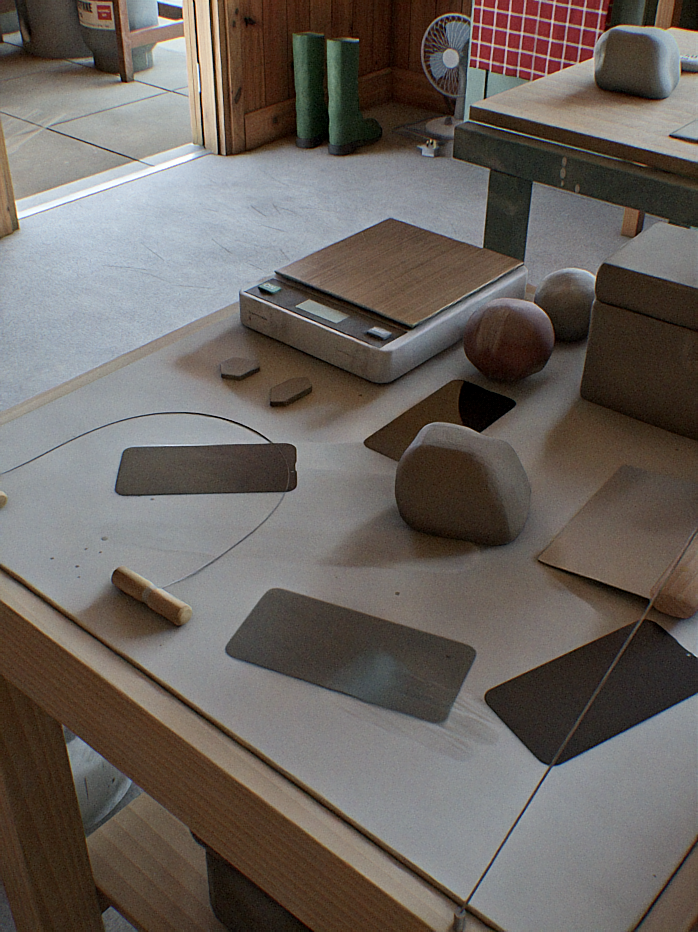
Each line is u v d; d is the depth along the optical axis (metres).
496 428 0.931
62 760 1.056
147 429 0.925
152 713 0.669
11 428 0.925
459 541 0.805
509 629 0.729
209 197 3.363
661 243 0.931
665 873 0.578
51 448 0.901
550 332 0.973
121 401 0.962
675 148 1.190
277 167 3.583
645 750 0.646
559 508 0.839
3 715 0.968
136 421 0.935
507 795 0.619
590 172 1.210
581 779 0.628
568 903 0.563
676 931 0.553
